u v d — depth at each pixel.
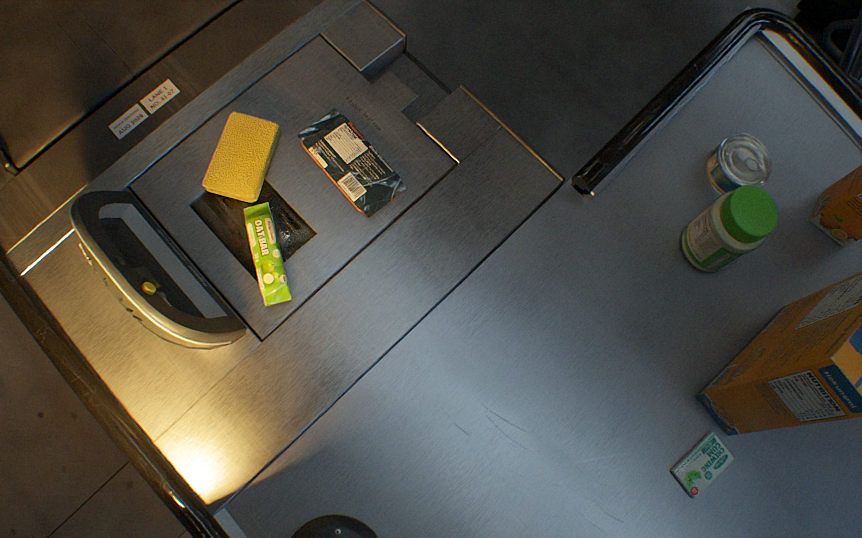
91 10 0.926
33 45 0.902
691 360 0.857
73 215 0.719
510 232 0.878
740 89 0.988
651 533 0.789
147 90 0.895
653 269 0.889
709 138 0.956
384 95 0.920
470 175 0.896
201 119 0.888
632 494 0.801
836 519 0.810
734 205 0.777
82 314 0.799
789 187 0.945
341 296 0.834
